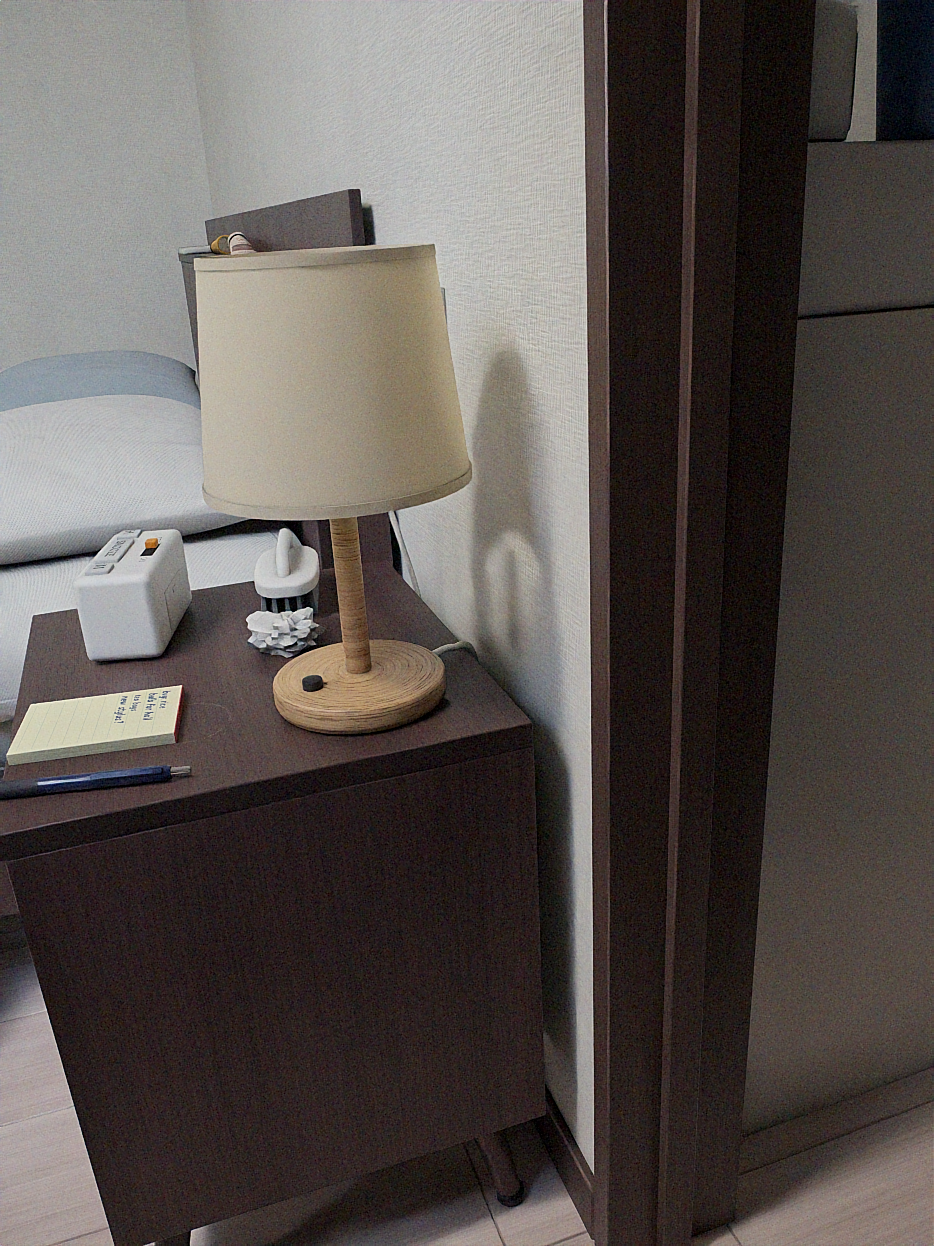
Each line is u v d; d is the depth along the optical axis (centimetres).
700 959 67.4
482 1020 73.0
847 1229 79.7
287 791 61.3
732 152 48.8
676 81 47.8
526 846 68.8
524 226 60.6
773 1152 86.8
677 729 60.3
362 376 55.0
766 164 50.7
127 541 82.9
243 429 56.4
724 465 54.7
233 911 63.0
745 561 58.7
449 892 68.0
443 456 59.5
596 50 47.0
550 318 59.3
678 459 54.7
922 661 75.5
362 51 87.4
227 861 61.6
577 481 59.7
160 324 226.6
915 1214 80.5
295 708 65.4
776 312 53.8
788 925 80.7
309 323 53.7
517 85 58.0
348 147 97.8
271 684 73.1
